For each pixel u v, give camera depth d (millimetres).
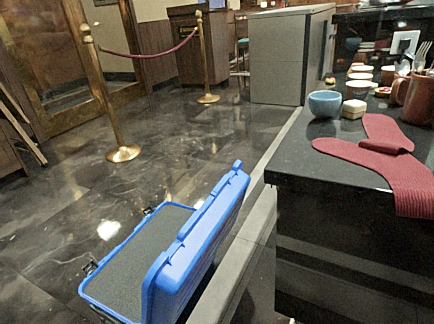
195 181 1723
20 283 1162
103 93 1909
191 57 3574
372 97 876
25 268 1233
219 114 2772
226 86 3731
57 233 1421
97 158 2162
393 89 757
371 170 521
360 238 560
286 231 652
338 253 608
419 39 1026
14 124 1872
